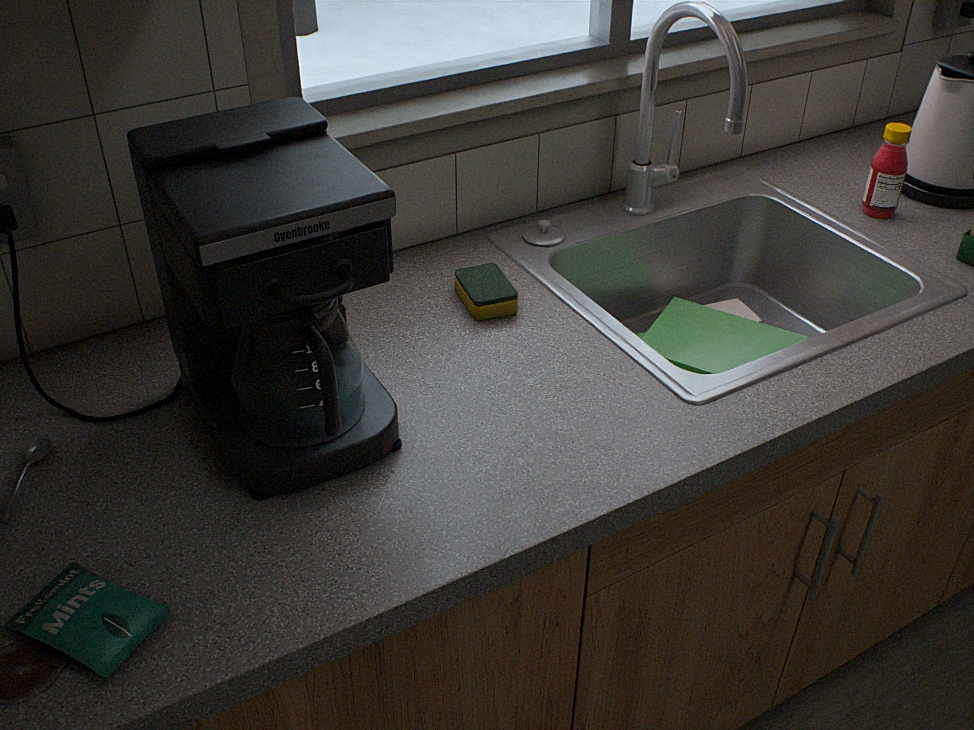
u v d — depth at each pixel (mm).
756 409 1158
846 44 1752
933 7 1819
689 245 1621
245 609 911
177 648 874
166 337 1285
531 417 1147
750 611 1422
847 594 1585
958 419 1454
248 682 863
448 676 1097
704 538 1235
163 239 978
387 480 1058
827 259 1554
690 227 1602
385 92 1398
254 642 880
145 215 1041
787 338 1518
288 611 910
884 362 1237
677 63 1550
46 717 813
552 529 997
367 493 1041
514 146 1482
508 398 1177
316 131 1019
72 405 1166
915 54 1864
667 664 1371
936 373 1246
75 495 1037
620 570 1168
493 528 999
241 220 863
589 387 1195
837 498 1376
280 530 996
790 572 1423
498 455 1092
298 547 977
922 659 1938
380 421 1072
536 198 1561
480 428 1130
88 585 904
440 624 1036
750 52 1609
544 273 1415
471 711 1163
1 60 1053
